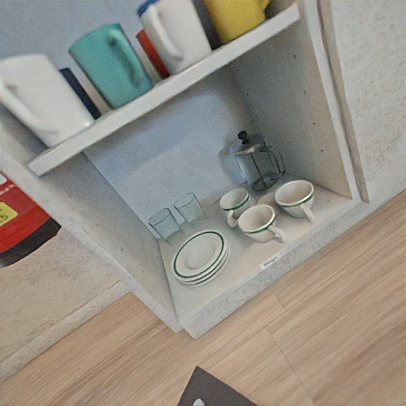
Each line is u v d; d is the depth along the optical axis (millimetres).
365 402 382
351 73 394
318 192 592
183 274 532
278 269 581
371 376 396
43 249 694
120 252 430
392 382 386
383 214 603
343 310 477
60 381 672
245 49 358
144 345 626
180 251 601
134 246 520
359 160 467
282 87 508
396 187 618
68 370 685
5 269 681
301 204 506
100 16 537
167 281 586
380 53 398
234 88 683
